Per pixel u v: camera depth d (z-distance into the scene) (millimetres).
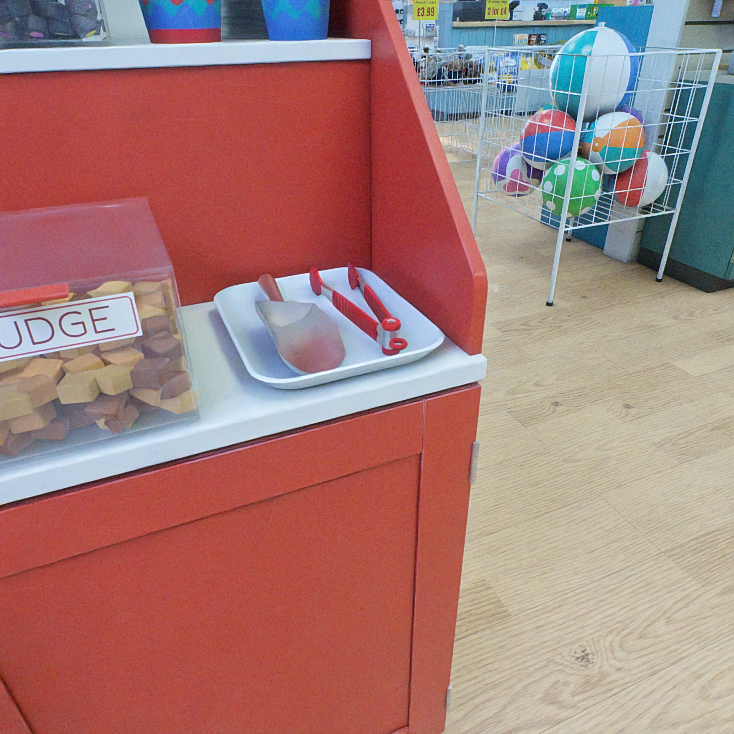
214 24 518
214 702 582
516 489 1386
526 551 1225
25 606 436
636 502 1344
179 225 555
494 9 4424
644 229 2555
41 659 466
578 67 2064
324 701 661
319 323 525
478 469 1448
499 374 1830
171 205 544
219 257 586
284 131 553
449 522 589
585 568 1186
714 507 1328
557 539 1252
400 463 525
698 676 990
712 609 1101
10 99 459
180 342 432
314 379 445
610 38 2039
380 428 489
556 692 970
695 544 1236
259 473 460
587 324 2119
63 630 461
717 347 1962
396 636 657
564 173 2095
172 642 517
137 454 406
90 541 427
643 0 2396
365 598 600
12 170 481
